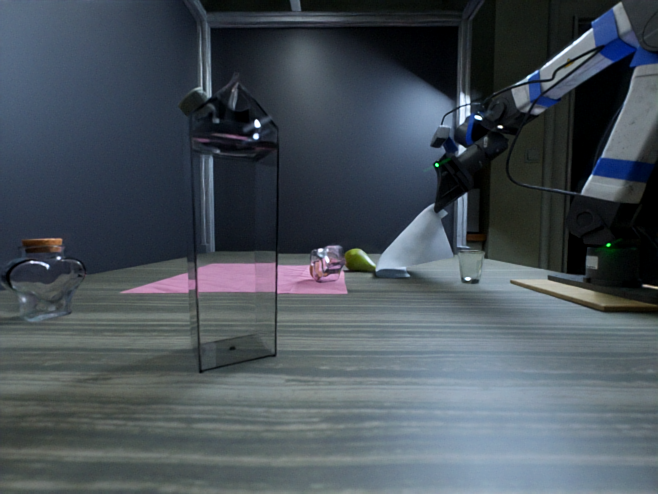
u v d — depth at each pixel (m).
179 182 1.084
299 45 1.254
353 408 0.174
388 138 1.271
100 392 0.190
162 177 0.977
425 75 1.255
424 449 0.141
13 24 0.522
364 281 0.603
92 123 0.693
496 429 0.155
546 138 1.649
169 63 1.017
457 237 1.251
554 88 0.531
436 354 0.249
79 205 0.658
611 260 0.454
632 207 0.467
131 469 0.129
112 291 0.502
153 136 0.928
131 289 0.515
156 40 0.942
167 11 1.004
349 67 1.257
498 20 1.647
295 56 1.257
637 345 0.269
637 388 0.196
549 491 0.119
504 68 1.660
